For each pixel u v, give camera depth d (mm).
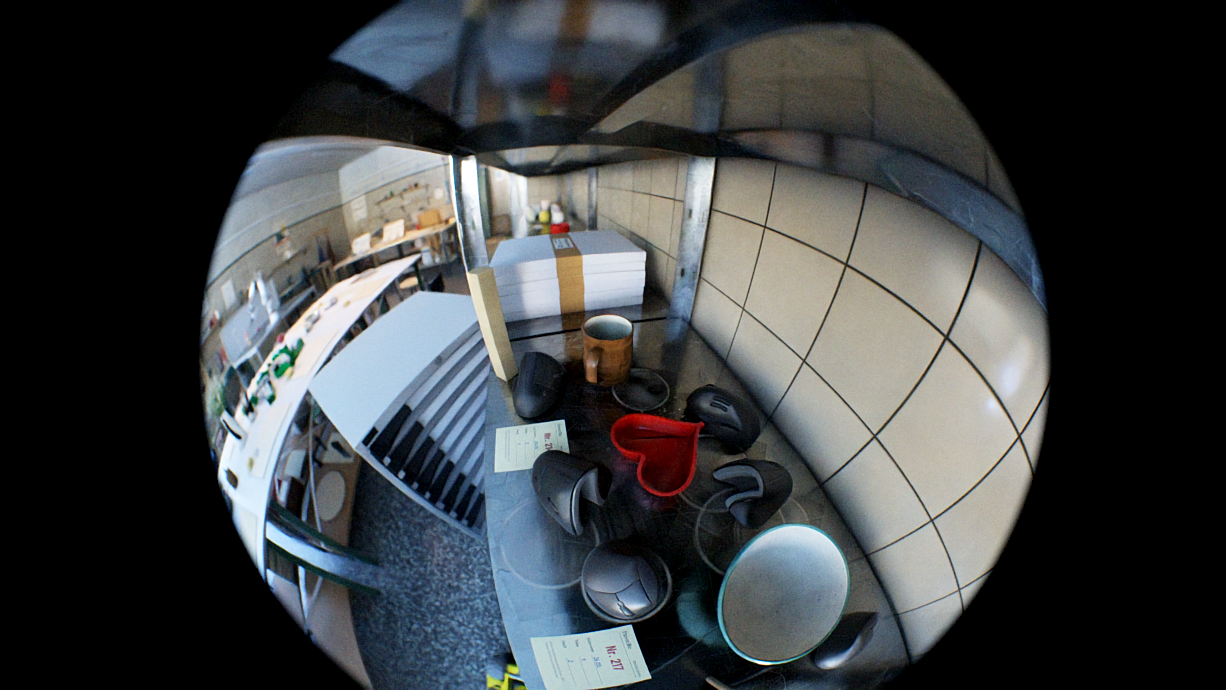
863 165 141
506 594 174
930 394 136
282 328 1604
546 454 287
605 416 382
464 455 811
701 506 275
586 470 247
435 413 659
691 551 230
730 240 418
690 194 438
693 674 108
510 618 152
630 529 252
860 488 220
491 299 338
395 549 698
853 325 232
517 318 581
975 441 68
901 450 168
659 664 122
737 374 476
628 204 836
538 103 162
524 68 84
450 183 4462
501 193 5160
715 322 518
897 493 162
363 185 3231
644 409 396
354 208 3446
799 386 333
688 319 597
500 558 207
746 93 109
